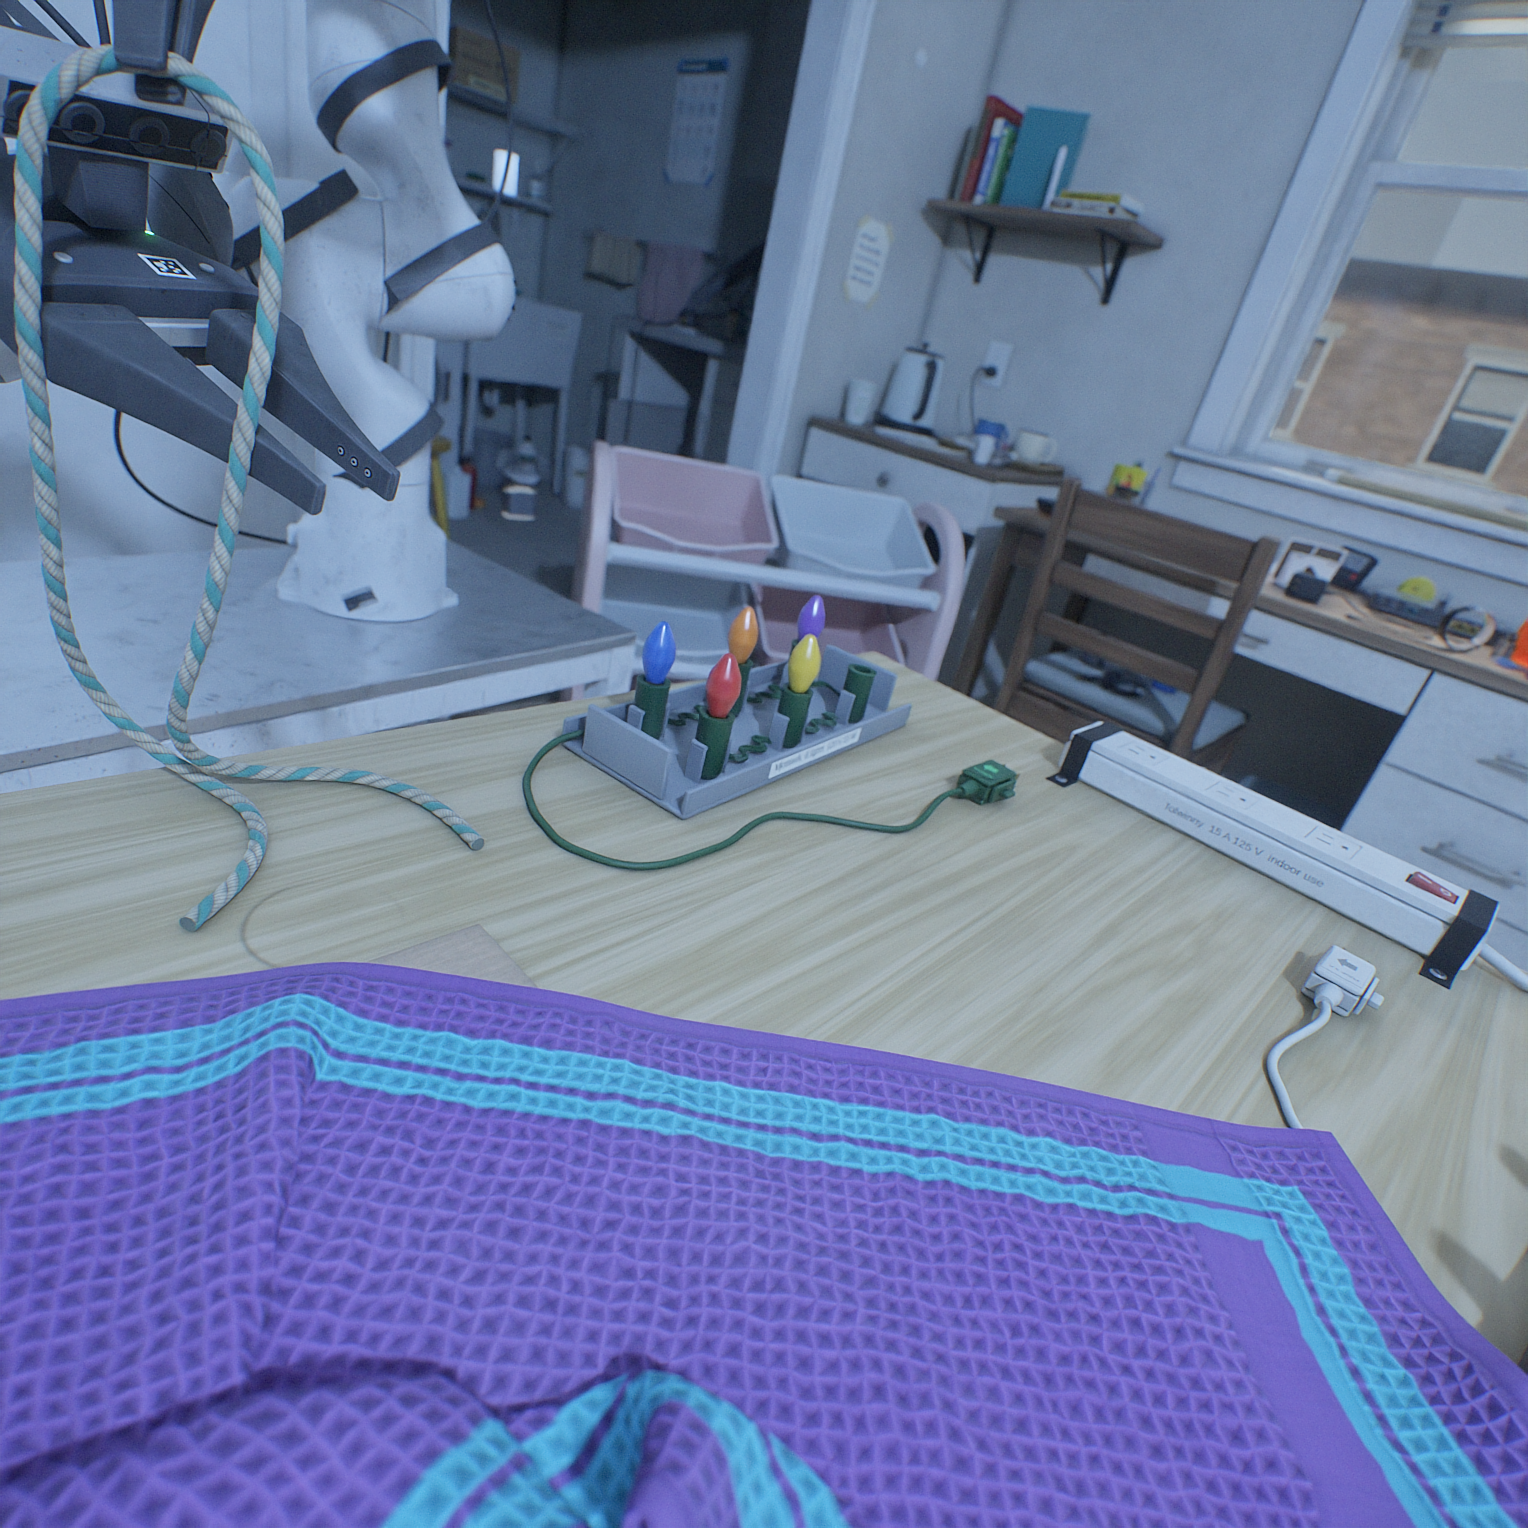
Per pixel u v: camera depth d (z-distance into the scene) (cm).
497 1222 26.8
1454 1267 33.8
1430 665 147.7
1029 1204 31.9
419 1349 23.3
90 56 28.8
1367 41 183.5
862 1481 22.7
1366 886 56.4
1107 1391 26.5
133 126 33.9
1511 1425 26.5
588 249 425.8
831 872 49.5
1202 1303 29.4
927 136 234.4
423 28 78.9
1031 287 242.7
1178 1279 30.0
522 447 449.5
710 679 52.3
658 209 388.9
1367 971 48.2
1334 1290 31.2
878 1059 36.8
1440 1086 43.7
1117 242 222.4
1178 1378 27.1
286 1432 18.9
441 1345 23.5
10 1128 26.2
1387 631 152.9
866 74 212.3
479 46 367.3
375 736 52.4
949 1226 30.4
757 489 205.8
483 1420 20.6
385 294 81.7
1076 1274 29.8
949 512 204.1
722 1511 19.1
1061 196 217.9
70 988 32.0
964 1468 23.4
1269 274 202.8
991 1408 25.2
